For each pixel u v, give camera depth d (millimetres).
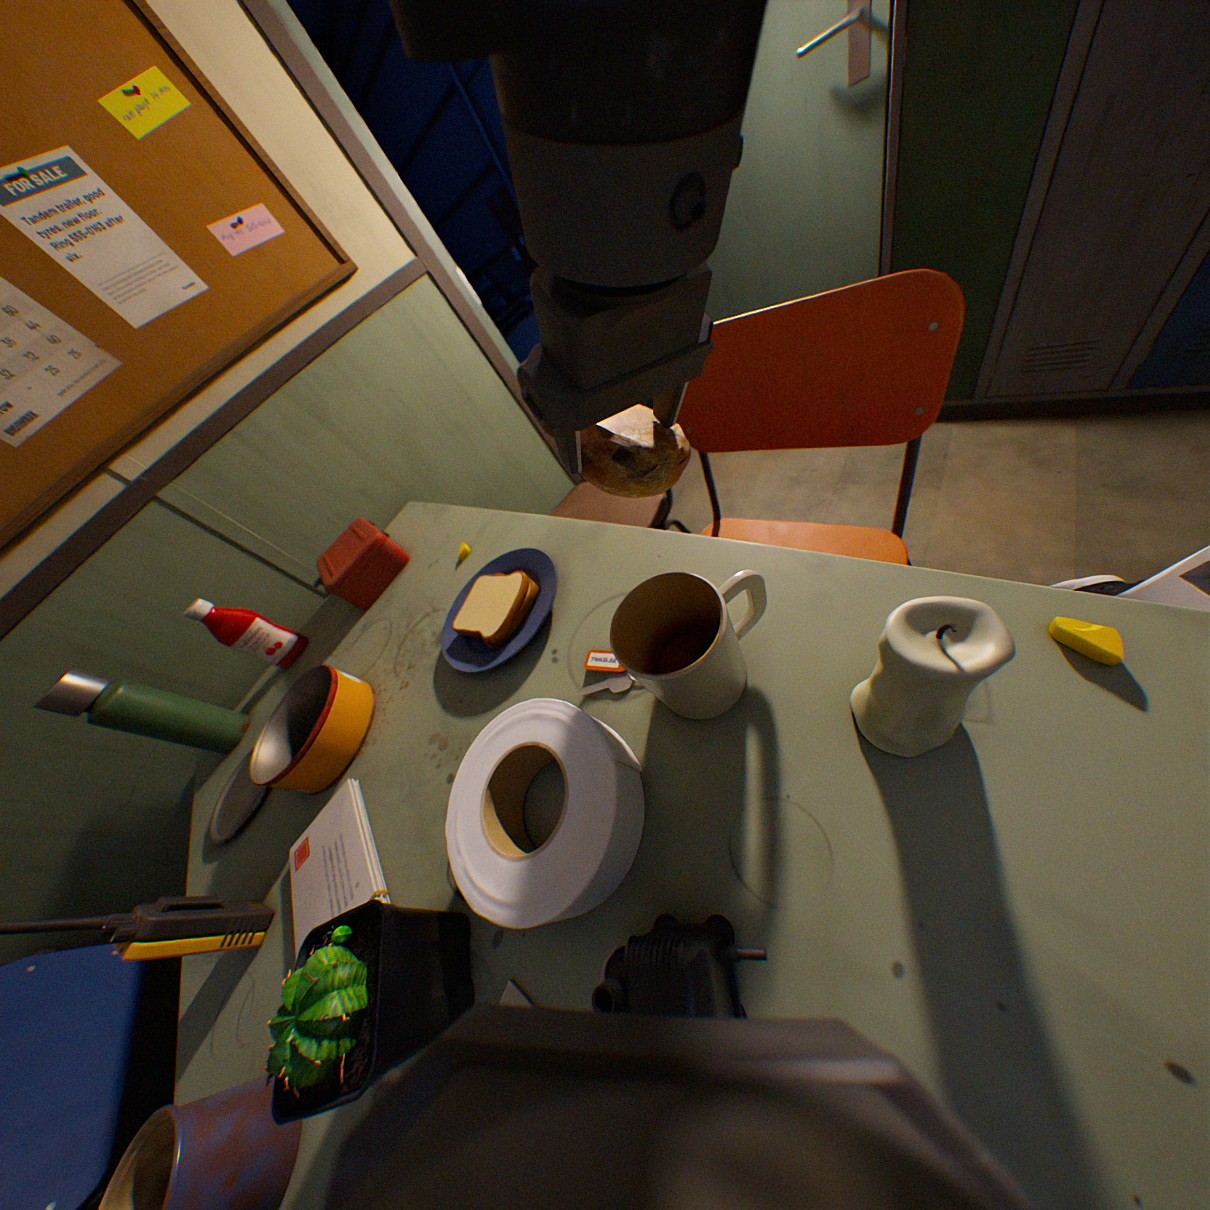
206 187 564
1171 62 501
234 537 715
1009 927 153
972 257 816
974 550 895
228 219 593
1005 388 990
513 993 228
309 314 723
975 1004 145
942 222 796
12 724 539
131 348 549
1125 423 872
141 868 694
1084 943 140
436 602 580
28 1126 390
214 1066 297
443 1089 53
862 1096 52
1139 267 685
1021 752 184
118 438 559
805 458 1360
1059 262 744
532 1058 60
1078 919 144
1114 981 131
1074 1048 127
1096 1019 128
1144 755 160
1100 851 152
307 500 802
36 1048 444
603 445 249
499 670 422
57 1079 432
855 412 472
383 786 404
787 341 454
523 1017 74
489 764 289
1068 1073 124
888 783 206
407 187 7474
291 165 640
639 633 284
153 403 580
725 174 115
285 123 618
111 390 544
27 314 466
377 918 223
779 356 473
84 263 492
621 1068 59
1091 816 159
